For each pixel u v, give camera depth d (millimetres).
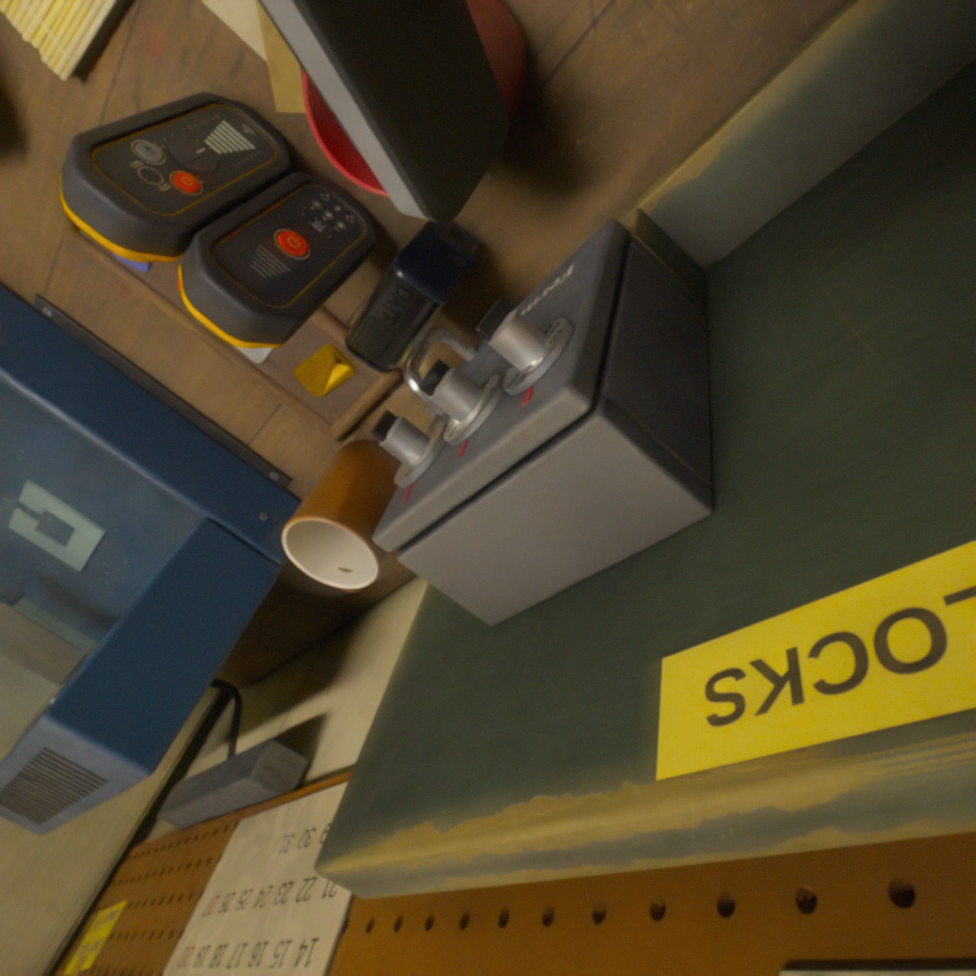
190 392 551
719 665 168
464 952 244
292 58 361
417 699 293
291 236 345
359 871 246
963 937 136
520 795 195
